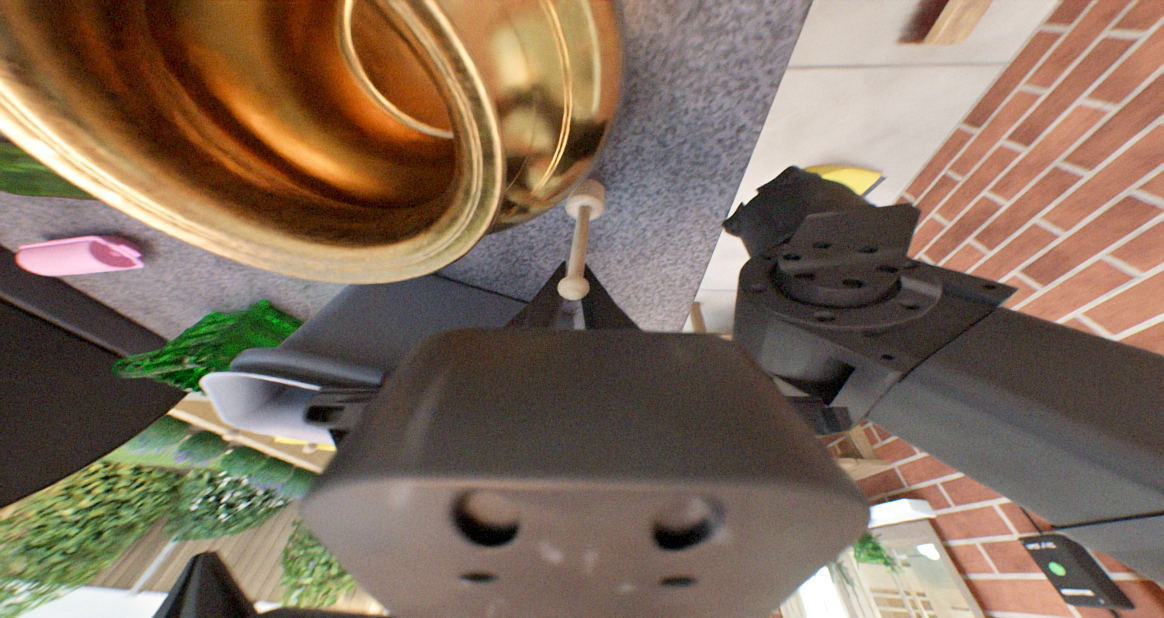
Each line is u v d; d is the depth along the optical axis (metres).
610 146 0.198
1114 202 0.637
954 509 0.890
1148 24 0.606
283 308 0.349
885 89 0.872
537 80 0.096
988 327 0.113
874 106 0.903
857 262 0.130
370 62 0.167
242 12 0.136
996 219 0.826
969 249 0.883
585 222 0.187
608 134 0.125
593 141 0.120
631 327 0.140
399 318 0.245
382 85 0.175
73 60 0.076
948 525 0.903
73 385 0.354
